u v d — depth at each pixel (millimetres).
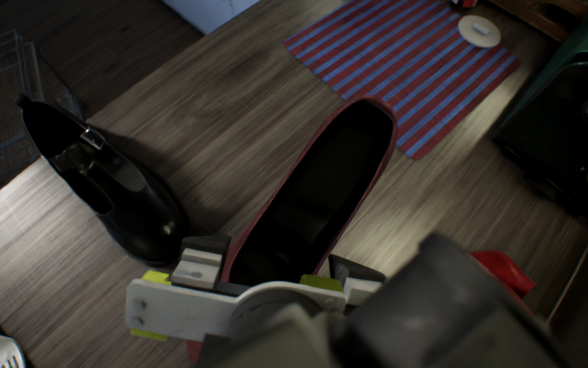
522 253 390
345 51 510
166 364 342
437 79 491
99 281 375
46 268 379
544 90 333
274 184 424
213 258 200
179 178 427
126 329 355
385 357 78
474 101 476
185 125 458
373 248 393
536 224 404
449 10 553
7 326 351
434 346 71
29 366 335
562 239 396
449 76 494
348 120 259
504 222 405
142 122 460
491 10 560
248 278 288
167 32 1755
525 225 404
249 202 415
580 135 333
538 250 391
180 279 180
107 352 344
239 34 526
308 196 266
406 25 535
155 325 176
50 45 1735
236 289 187
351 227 403
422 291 82
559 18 552
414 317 79
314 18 541
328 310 177
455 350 62
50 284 372
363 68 497
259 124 459
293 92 480
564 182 387
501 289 70
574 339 297
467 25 535
